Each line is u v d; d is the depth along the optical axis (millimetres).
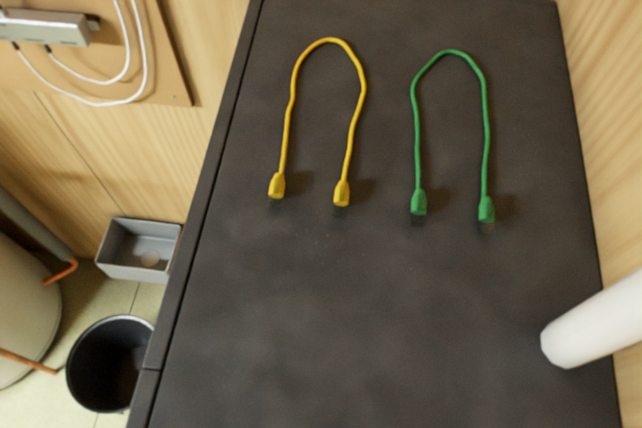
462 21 549
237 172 450
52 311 1688
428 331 381
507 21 550
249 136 470
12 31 756
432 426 349
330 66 515
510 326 384
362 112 486
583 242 420
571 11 527
